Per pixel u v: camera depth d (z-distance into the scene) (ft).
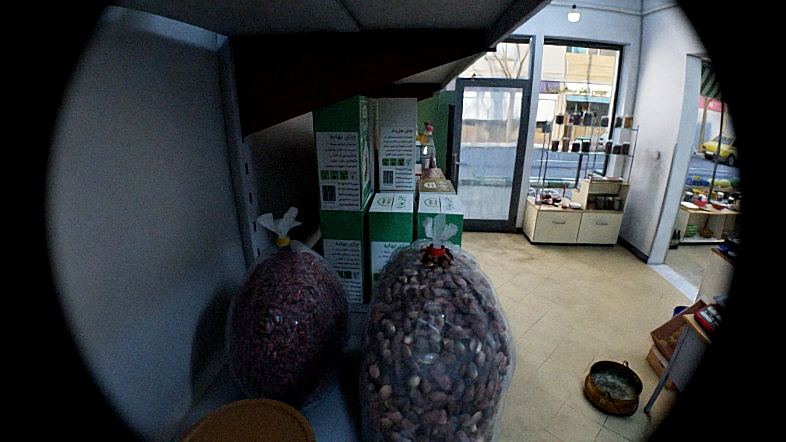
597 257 12.021
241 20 1.077
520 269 11.253
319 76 1.386
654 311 8.454
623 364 6.059
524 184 13.761
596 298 9.327
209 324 1.364
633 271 10.824
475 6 0.964
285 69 1.389
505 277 10.729
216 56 1.349
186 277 1.218
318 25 1.214
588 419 5.375
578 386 6.188
